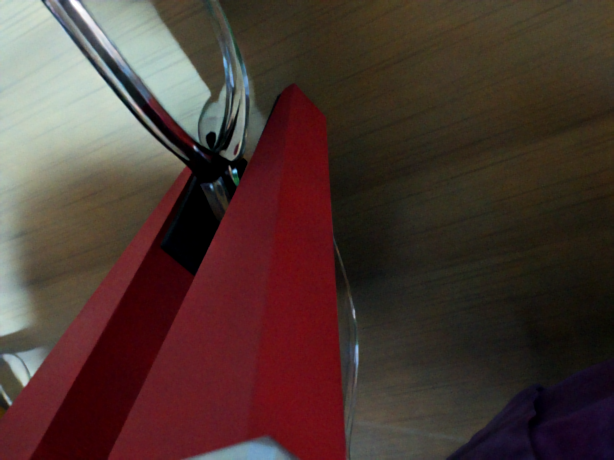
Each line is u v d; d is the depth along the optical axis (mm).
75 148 175
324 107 151
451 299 173
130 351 118
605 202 147
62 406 106
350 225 167
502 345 177
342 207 165
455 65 139
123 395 114
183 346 92
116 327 118
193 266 132
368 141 153
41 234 196
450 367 186
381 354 189
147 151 170
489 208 155
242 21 145
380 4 135
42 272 205
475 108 143
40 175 183
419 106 145
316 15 140
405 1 134
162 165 171
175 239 131
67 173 181
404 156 153
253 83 152
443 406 195
